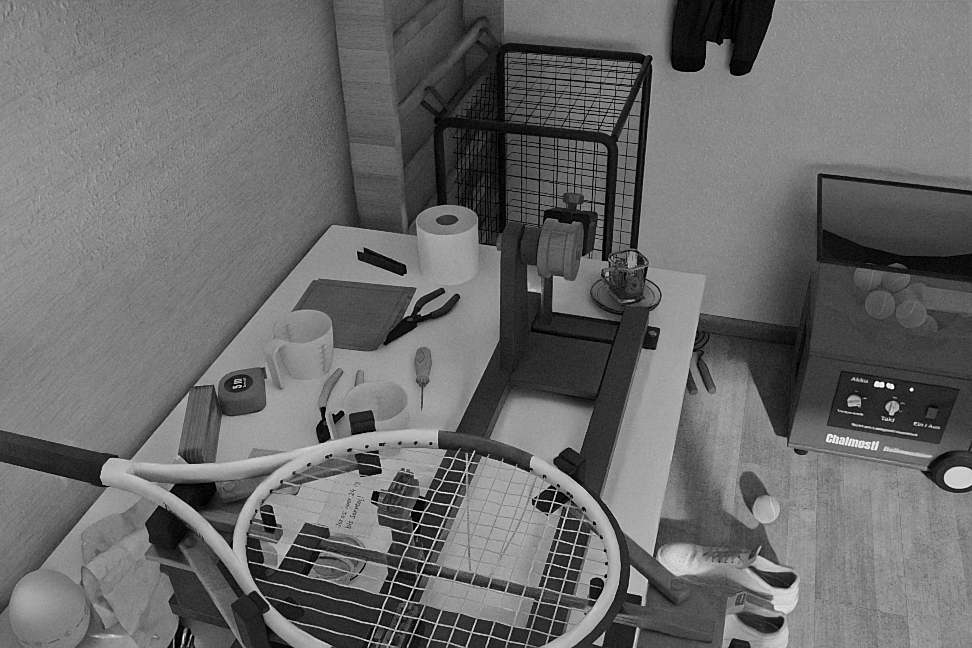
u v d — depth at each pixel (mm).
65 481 1158
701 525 2130
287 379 1396
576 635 695
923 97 2179
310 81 1636
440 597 1063
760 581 1897
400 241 1722
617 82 2383
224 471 852
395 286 1596
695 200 2512
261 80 1473
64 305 1108
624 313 1444
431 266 1584
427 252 1572
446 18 2277
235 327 1516
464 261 1578
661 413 1314
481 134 2412
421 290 1586
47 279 1073
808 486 2221
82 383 1162
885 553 2047
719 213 2514
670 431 1283
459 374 1397
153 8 1182
